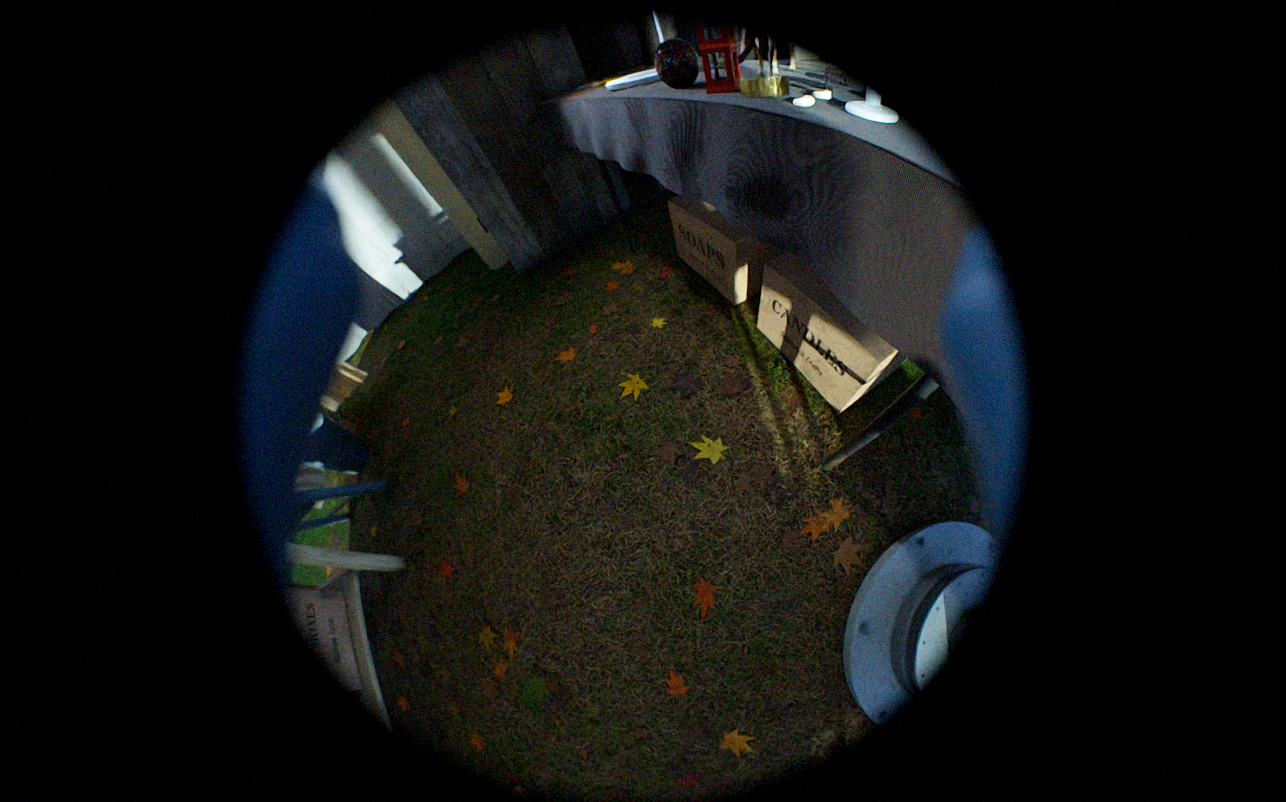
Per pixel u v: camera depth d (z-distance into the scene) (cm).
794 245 29.9
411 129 72.8
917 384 27.9
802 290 59.3
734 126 24.3
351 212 115.2
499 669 64.9
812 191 22.3
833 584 54.1
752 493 68.9
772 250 79.5
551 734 53.3
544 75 69.5
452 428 108.6
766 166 24.9
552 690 59.4
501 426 100.7
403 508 100.0
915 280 17.7
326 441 99.4
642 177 122.4
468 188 94.1
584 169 109.0
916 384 28.1
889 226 16.8
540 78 70.0
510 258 128.8
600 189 119.9
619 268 119.1
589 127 57.9
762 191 28.1
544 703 57.9
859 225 19.4
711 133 28.6
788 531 62.2
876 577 47.9
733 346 87.1
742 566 62.2
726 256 79.9
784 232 29.8
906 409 31.5
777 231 30.6
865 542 55.4
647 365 93.2
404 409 125.6
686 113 28.6
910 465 57.4
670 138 35.0
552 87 74.6
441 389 121.6
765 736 42.4
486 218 108.1
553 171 104.4
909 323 20.3
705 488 72.9
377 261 147.9
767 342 85.1
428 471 103.6
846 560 55.1
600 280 119.5
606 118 47.3
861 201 17.8
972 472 50.3
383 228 134.9
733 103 22.5
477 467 96.5
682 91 30.3
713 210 80.7
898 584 45.3
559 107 63.9
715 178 33.6
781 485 67.0
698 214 81.6
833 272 25.9
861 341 50.3
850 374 57.7
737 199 32.1
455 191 103.9
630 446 83.7
